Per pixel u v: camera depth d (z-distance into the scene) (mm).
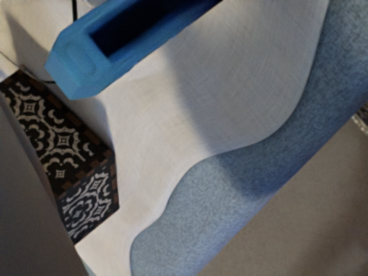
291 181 1577
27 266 82
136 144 430
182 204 437
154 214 468
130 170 458
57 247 86
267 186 371
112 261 570
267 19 292
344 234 1565
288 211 1559
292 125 322
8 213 85
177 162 409
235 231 436
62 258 85
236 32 311
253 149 353
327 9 269
